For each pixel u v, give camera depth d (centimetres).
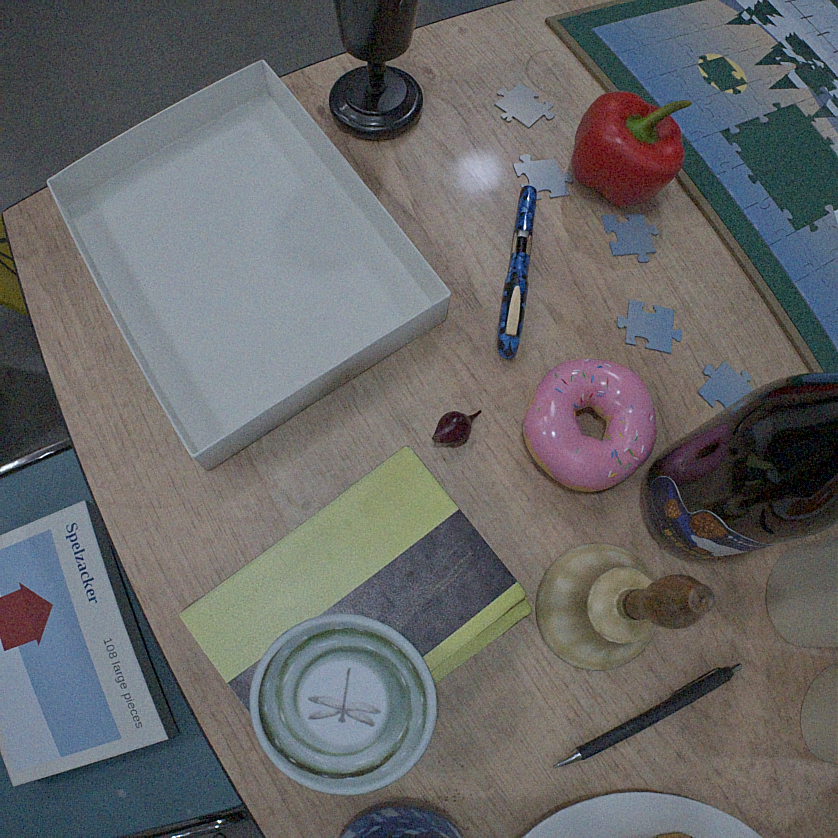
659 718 40.5
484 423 46.3
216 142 51.0
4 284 89.7
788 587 41.3
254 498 43.8
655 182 46.7
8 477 70.0
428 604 37.7
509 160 52.4
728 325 49.8
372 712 35.0
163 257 47.9
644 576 38.7
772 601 43.1
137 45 144.4
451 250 49.8
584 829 37.6
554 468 43.2
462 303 48.6
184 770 63.2
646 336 48.7
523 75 55.2
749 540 34.6
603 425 46.8
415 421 46.0
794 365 49.3
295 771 32.6
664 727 41.3
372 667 35.7
